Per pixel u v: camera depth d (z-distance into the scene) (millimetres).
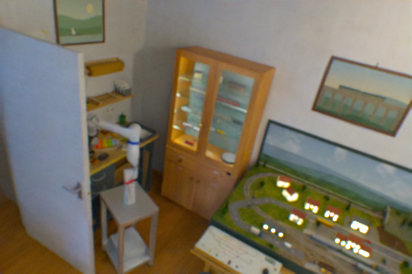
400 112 2285
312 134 2697
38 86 1820
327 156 2711
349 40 2290
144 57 3393
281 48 2574
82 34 2540
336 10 2261
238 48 2775
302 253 2072
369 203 2670
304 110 2669
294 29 2464
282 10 2458
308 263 1995
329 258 2066
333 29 2318
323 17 2323
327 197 2594
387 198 2573
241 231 2168
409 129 2302
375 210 2655
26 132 2096
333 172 2737
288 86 2664
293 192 2571
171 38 3113
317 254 2087
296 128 2763
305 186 2715
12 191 3035
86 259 2398
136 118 3705
